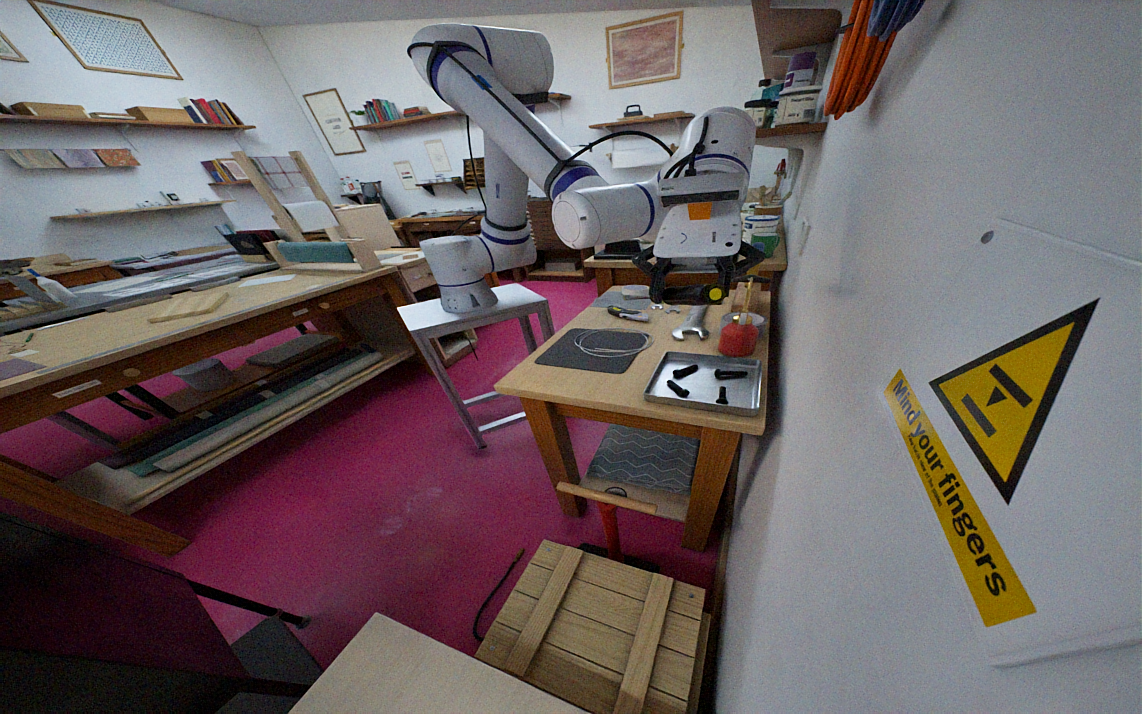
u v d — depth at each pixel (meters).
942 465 0.174
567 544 1.174
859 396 0.307
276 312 1.382
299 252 1.768
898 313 0.267
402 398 2.039
